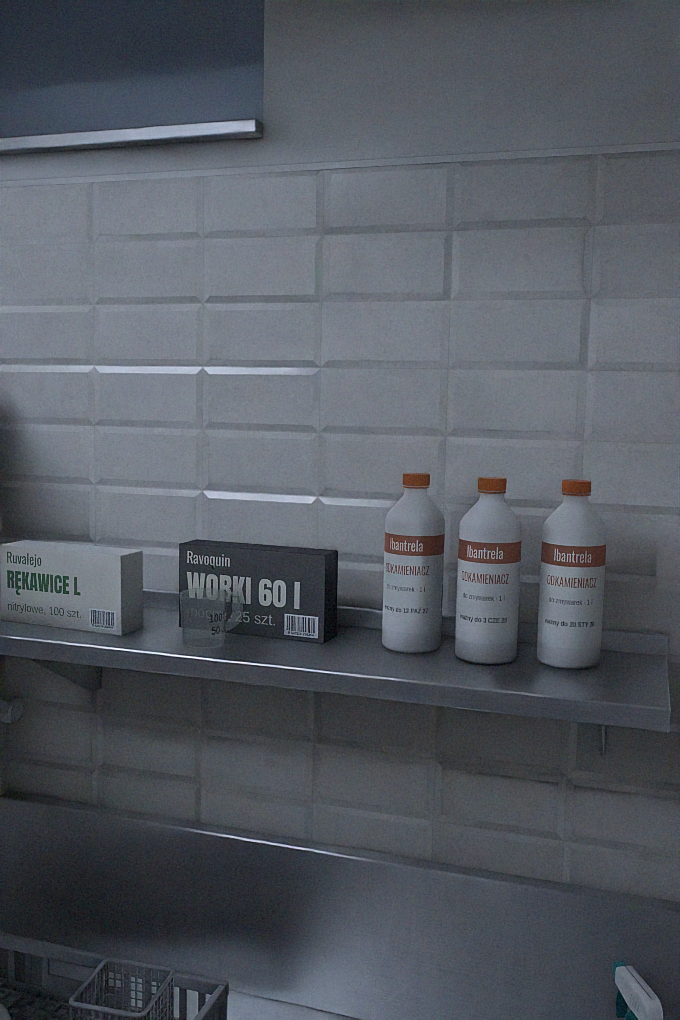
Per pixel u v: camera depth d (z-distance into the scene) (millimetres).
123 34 1766
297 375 1499
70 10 1793
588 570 1261
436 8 1378
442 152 1396
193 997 1582
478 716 1466
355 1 1413
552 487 1397
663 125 1303
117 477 1615
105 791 1686
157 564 1609
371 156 1429
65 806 1671
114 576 1407
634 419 1353
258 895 1567
